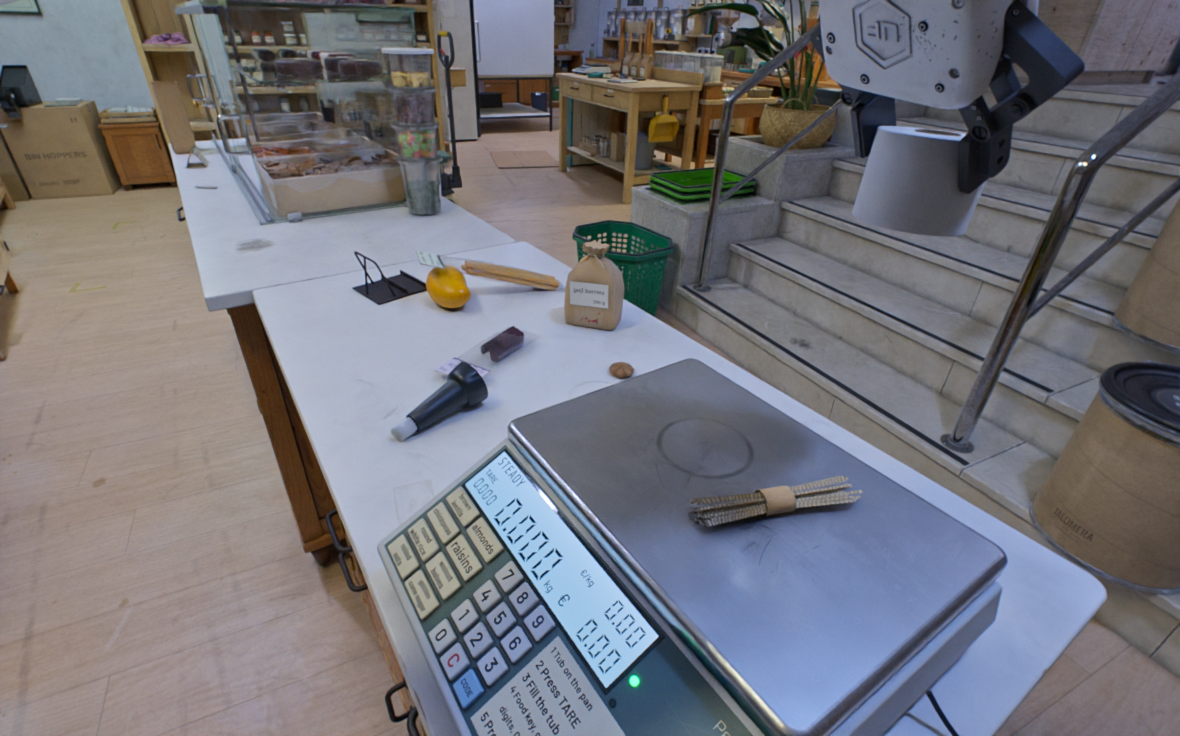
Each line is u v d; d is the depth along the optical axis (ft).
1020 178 7.875
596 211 14.853
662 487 1.430
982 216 7.533
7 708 3.940
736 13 23.983
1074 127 7.922
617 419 1.674
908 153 1.161
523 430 1.618
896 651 1.066
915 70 0.994
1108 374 4.302
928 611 1.141
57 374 7.580
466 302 3.254
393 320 3.164
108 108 15.439
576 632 1.239
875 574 1.216
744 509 1.320
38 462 6.094
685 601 1.148
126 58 15.128
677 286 9.148
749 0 23.215
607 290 2.967
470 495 1.605
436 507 1.608
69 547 5.137
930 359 6.590
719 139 7.927
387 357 2.815
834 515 1.361
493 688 1.226
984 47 0.898
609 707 1.120
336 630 4.501
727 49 22.936
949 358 6.385
